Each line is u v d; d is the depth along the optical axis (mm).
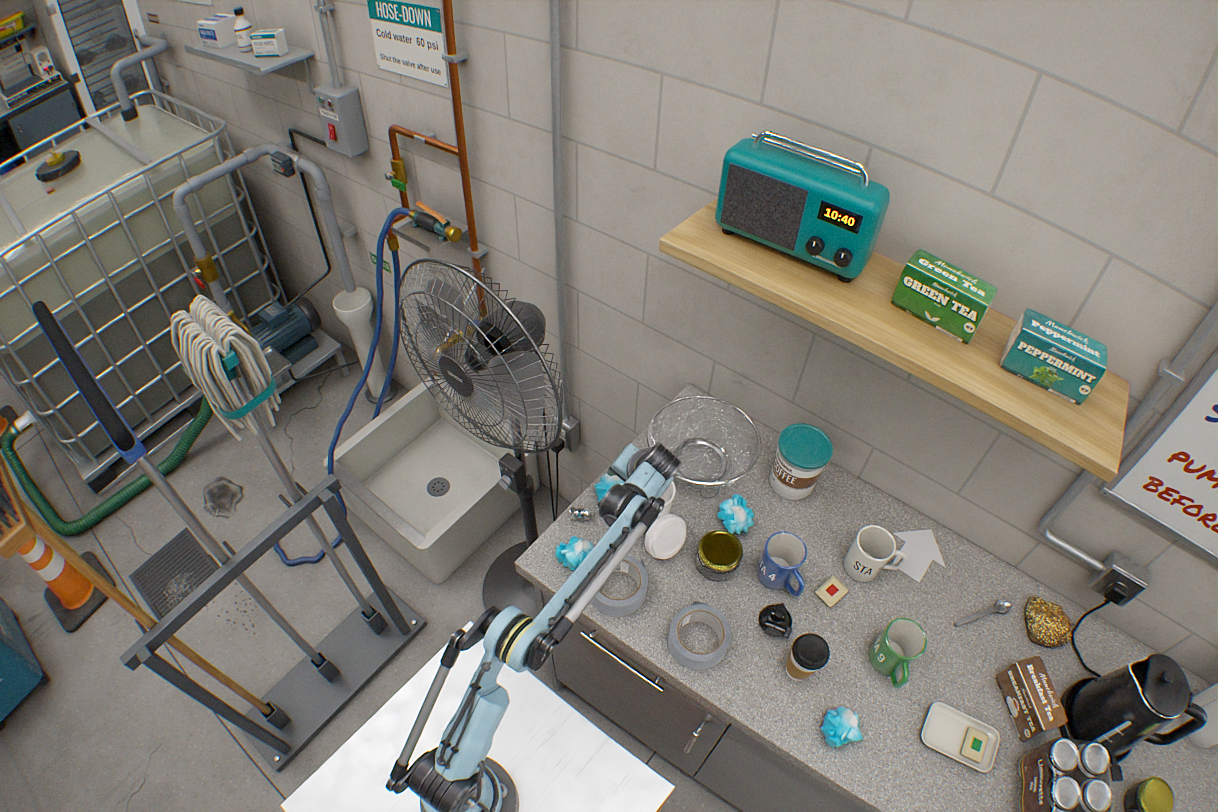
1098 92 693
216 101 2266
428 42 1373
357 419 2611
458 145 1486
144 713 1727
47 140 2096
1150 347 843
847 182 904
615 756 1034
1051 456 1073
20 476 2154
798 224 956
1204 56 576
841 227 920
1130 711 894
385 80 1555
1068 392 846
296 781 1674
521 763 1015
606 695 1612
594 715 1901
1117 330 866
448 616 2083
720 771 1464
